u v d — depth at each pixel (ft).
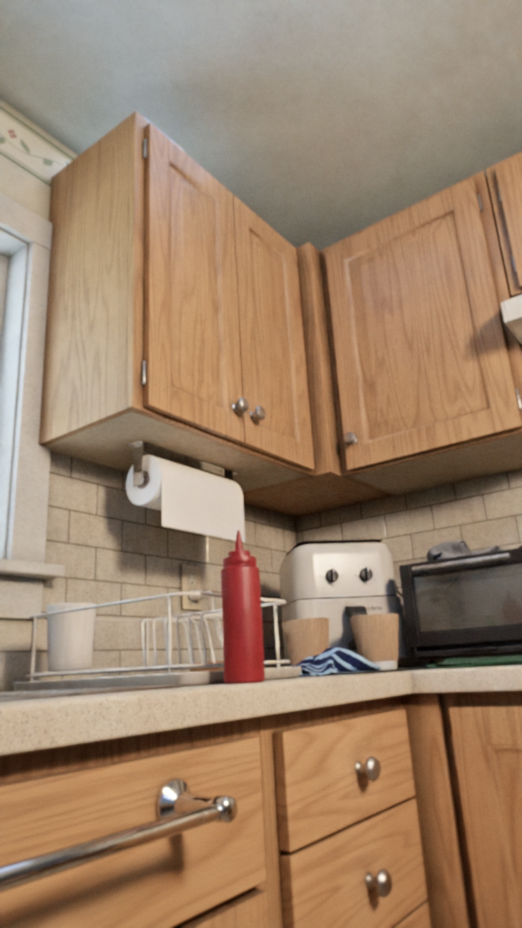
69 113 5.095
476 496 5.805
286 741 2.691
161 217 4.456
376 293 5.672
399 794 3.360
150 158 4.512
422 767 3.596
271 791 2.634
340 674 3.466
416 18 4.495
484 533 5.685
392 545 6.201
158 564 5.146
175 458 4.824
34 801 1.739
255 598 2.824
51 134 5.281
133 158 4.480
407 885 3.214
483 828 3.321
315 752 2.840
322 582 4.884
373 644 4.255
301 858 2.594
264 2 4.330
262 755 2.640
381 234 5.779
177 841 2.103
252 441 4.731
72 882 1.774
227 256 5.049
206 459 4.916
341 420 5.669
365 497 6.302
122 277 4.239
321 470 5.460
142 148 4.567
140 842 1.690
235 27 4.487
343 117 5.274
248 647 2.733
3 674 3.877
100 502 4.805
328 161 5.726
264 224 5.686
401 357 5.369
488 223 5.216
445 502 5.974
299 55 4.719
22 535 4.149
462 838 3.428
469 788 3.405
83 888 1.796
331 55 4.732
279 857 2.580
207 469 5.127
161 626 5.017
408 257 5.549
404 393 5.276
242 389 4.794
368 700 3.447
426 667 3.854
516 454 5.217
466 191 5.337
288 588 5.149
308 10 4.399
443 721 3.622
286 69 4.823
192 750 2.250
